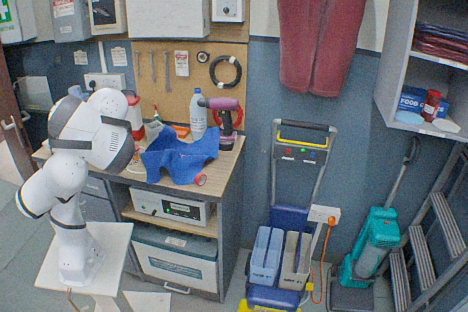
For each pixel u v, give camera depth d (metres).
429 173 1.203
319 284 1.586
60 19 1.100
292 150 1.239
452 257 0.857
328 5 0.860
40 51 1.375
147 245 1.338
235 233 1.509
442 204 1.091
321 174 1.274
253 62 1.156
